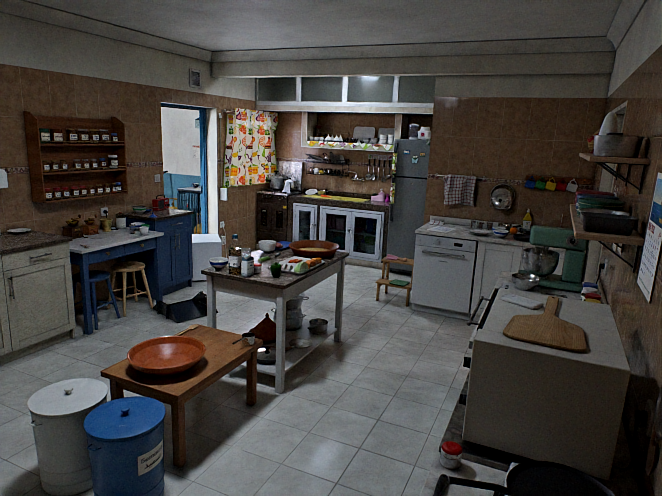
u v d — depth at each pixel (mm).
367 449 2821
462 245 4714
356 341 4305
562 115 4669
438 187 5294
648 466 1213
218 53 5870
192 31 4758
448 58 4860
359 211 6680
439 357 4056
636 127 2486
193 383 2587
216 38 5066
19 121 3998
